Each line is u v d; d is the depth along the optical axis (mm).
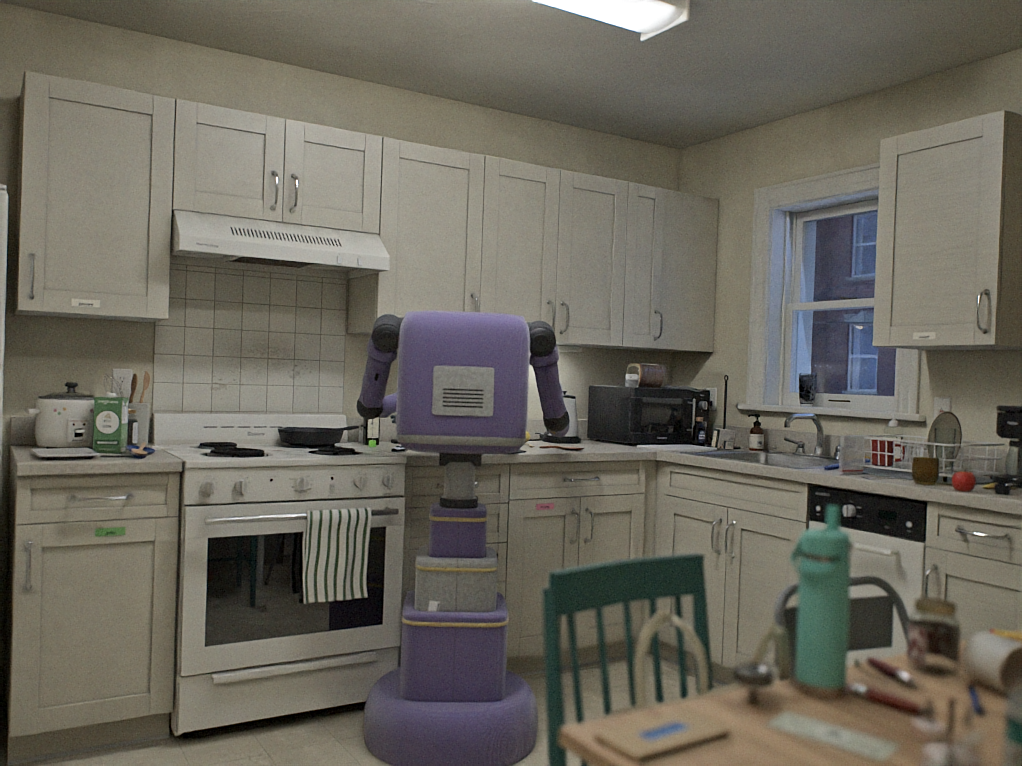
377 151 3412
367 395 3031
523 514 3468
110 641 2710
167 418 3304
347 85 3683
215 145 3105
